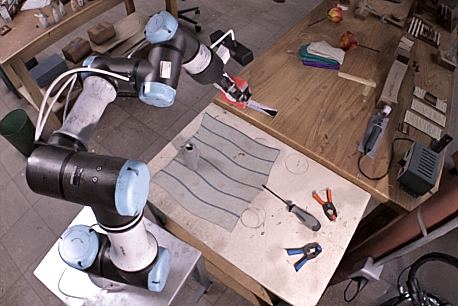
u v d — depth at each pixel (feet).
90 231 1.680
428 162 2.411
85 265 1.553
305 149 2.769
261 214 2.435
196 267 2.431
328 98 3.178
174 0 6.709
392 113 3.079
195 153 2.477
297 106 3.089
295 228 2.361
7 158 5.637
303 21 4.163
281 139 2.903
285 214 2.436
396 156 2.725
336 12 3.990
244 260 2.200
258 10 9.279
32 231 4.703
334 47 3.785
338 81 3.359
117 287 1.991
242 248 2.259
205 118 3.037
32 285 4.117
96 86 1.446
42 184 1.108
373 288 4.261
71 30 4.859
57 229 4.770
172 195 2.519
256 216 2.424
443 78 3.546
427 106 3.161
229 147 2.833
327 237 2.306
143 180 1.201
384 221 3.042
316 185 2.603
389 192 2.484
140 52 7.796
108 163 1.126
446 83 3.484
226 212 2.439
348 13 4.428
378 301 4.123
